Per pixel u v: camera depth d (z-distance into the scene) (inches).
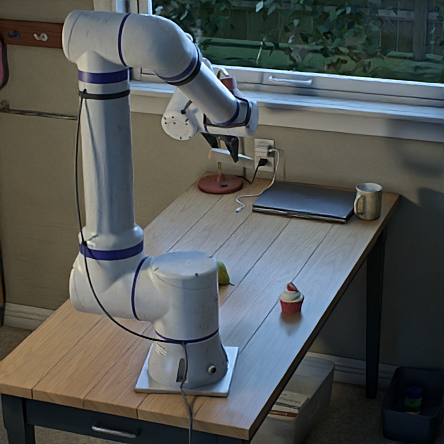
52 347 124.43
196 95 117.15
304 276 138.54
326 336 173.31
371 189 154.46
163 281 112.94
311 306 131.68
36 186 181.19
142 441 116.63
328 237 148.42
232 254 144.42
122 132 111.28
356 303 169.59
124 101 110.55
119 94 109.76
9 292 190.56
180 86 114.66
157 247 146.69
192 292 112.77
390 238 164.03
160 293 113.68
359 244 146.34
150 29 105.96
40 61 172.85
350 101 160.73
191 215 155.60
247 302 132.85
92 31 107.47
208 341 115.59
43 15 169.89
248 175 168.01
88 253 114.77
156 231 151.12
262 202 156.49
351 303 169.87
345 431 162.81
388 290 167.08
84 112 110.69
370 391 169.76
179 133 129.65
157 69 108.32
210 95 118.51
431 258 163.01
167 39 106.05
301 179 165.39
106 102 109.57
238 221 153.51
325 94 162.71
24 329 191.14
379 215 153.49
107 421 117.23
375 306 164.22
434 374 167.60
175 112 127.95
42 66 173.04
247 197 160.85
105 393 115.94
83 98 109.80
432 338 167.47
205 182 164.04
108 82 108.96
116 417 116.65
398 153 159.04
